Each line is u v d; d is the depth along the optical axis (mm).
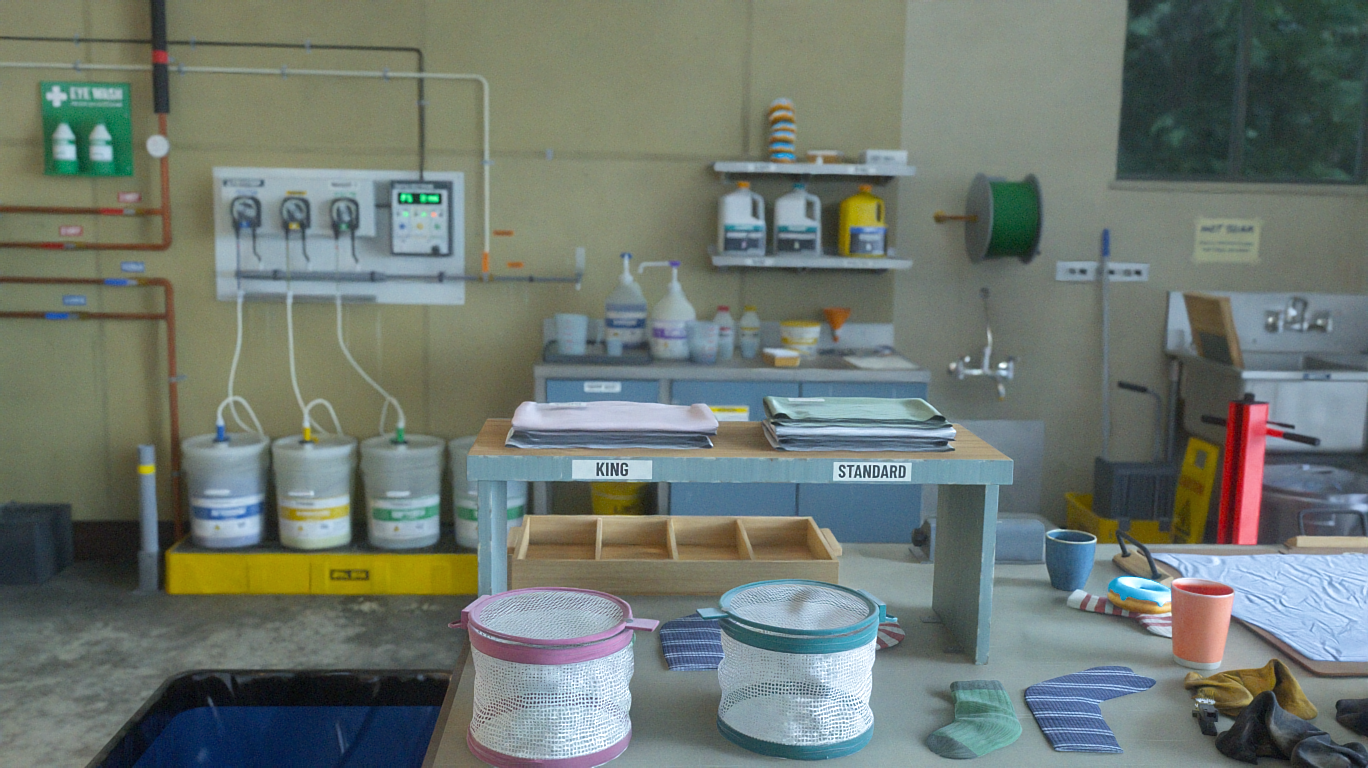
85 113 4613
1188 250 4940
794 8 4712
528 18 4664
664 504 4355
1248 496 3003
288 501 4567
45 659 3870
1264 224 4941
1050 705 1513
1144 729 1460
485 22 4658
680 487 4326
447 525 4933
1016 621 1825
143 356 4770
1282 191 4913
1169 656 1697
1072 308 4948
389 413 4854
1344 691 1587
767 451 1619
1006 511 5046
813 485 4351
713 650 1673
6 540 4534
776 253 4657
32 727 3387
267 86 4648
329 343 4802
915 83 4784
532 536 2151
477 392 4861
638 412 1693
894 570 2063
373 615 4330
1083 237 4909
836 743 1365
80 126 4619
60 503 4824
